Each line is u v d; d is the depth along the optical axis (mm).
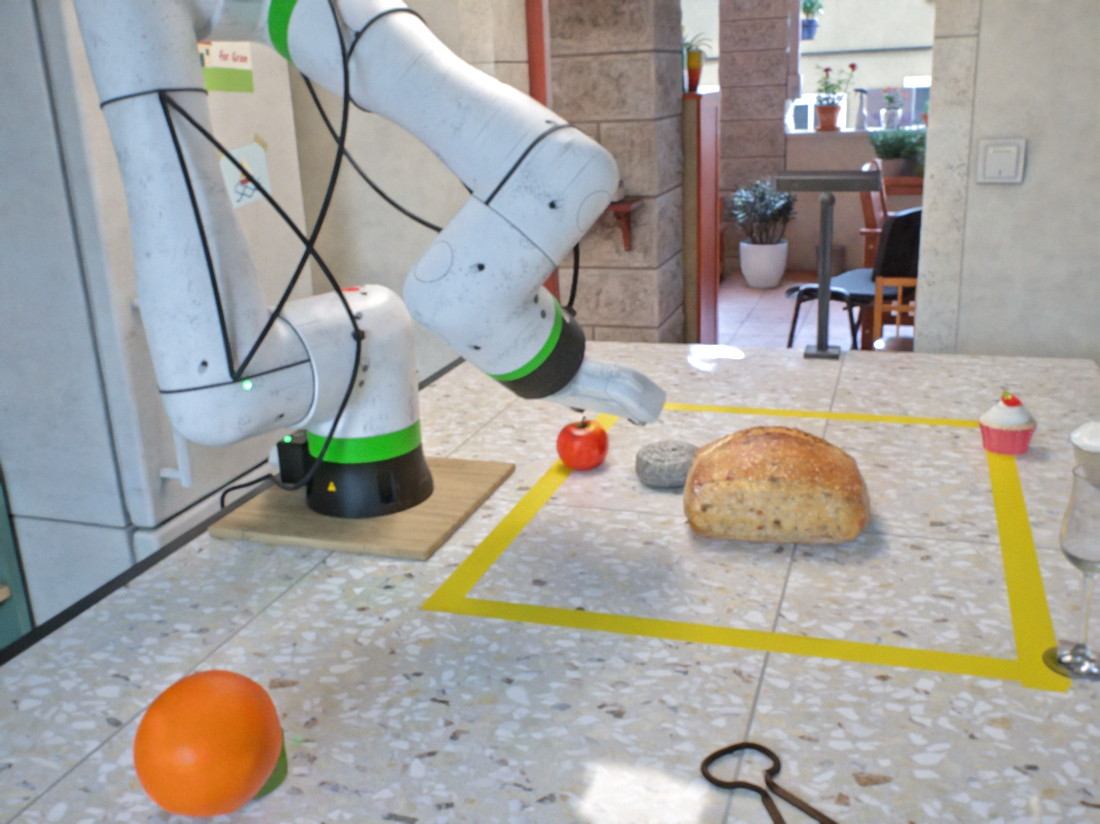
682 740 797
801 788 737
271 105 2066
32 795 769
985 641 912
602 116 3678
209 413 1037
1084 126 1933
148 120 994
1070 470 1279
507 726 824
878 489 1250
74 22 1579
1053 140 1957
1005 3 1917
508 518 1217
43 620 1972
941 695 837
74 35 1581
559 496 1275
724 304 6306
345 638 968
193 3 1028
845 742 785
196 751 676
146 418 1778
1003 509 1177
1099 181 1952
